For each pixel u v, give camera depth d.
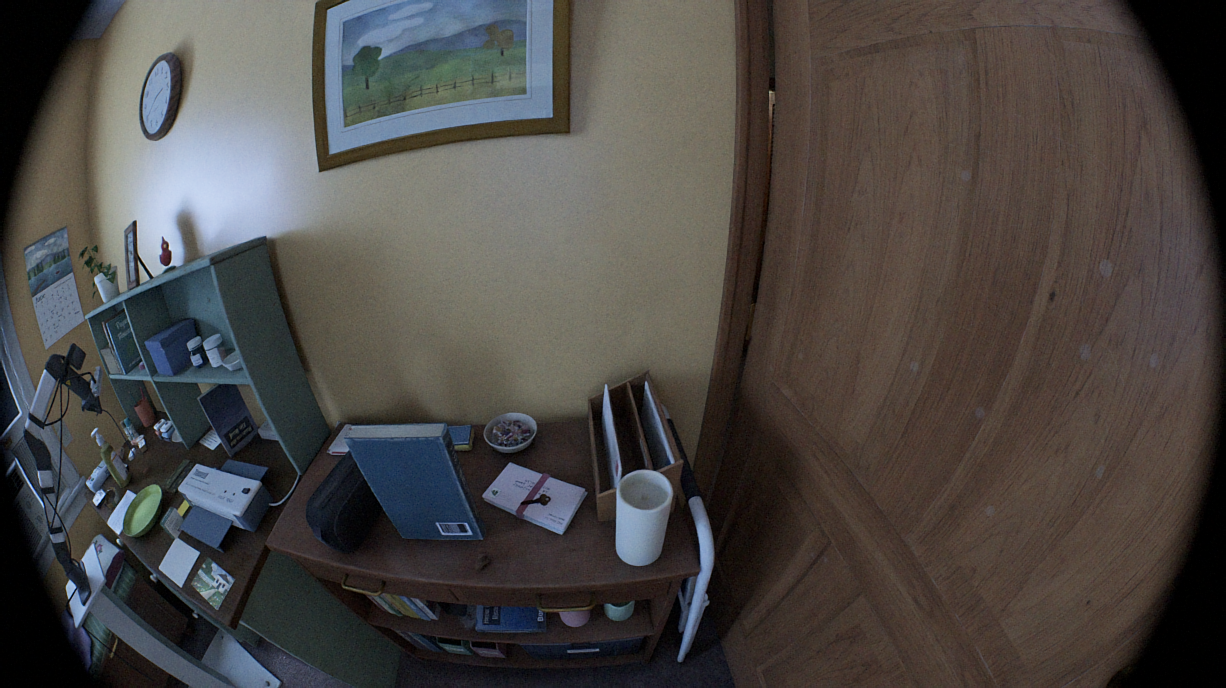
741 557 0.799
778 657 0.553
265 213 0.508
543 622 0.658
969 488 0.235
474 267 0.645
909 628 0.255
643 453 0.570
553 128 0.535
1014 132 0.141
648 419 0.705
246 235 0.516
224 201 0.462
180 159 0.361
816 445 0.537
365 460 0.395
